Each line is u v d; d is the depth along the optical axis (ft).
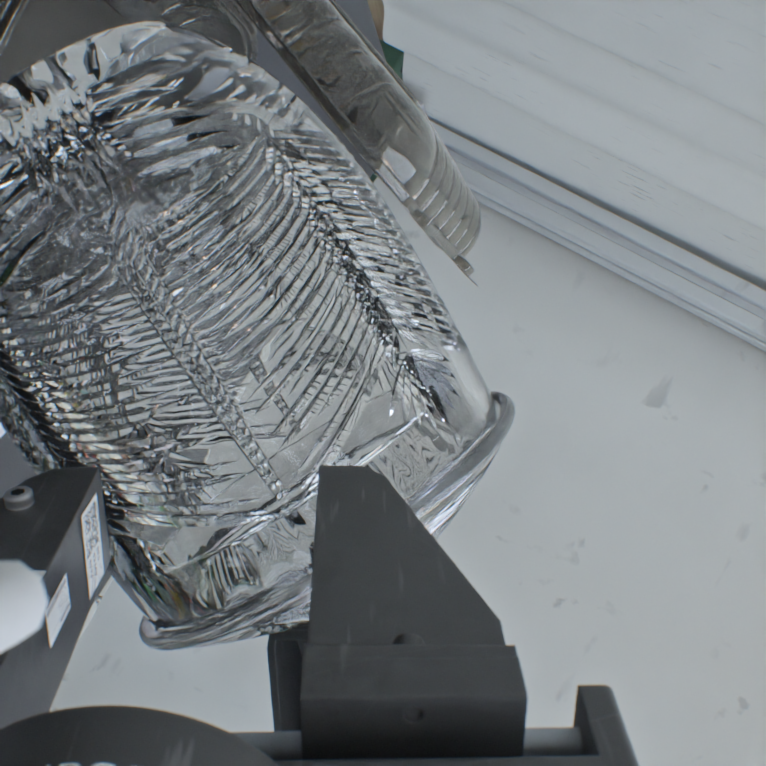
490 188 3.148
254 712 3.111
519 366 3.207
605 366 3.138
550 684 2.966
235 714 3.133
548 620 3.002
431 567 0.611
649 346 3.128
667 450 3.073
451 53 2.768
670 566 3.008
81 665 3.263
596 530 3.069
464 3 2.515
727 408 3.048
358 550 0.627
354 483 0.706
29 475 2.450
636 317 3.156
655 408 3.089
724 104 2.174
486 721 0.480
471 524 3.119
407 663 0.495
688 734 2.871
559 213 3.097
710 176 2.569
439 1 2.559
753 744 2.837
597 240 3.053
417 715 0.481
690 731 2.871
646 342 3.132
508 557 3.073
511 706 0.476
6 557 0.618
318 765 0.458
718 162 2.516
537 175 3.131
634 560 3.029
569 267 3.234
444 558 0.621
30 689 0.572
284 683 0.972
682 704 2.890
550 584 3.034
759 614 2.934
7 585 0.231
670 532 3.029
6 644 0.228
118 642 3.253
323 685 0.480
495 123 3.073
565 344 3.174
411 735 0.483
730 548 2.991
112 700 3.216
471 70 2.770
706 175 2.573
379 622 0.560
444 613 0.569
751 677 2.892
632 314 3.160
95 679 3.244
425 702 0.474
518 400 3.196
